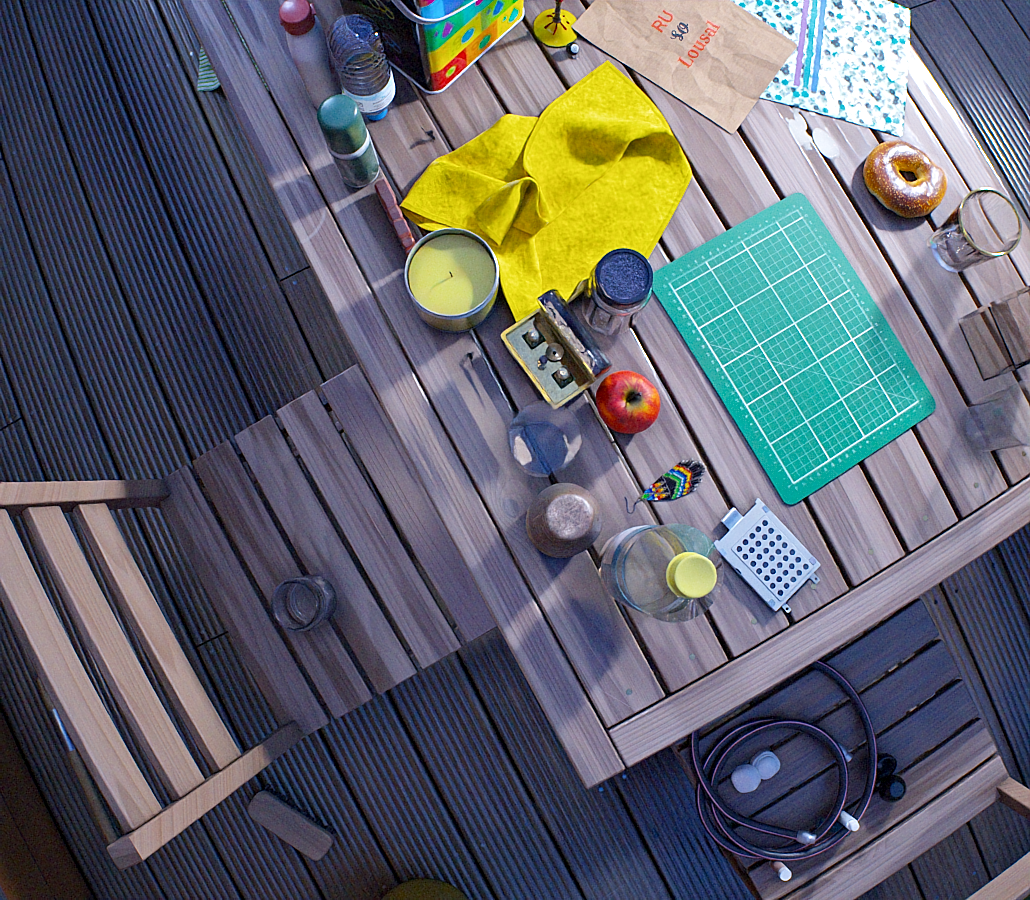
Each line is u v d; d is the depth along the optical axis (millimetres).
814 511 974
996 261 1008
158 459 1710
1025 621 1680
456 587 1246
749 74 1030
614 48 1033
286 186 1013
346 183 1007
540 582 962
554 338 969
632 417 926
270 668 1231
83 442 1713
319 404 1274
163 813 850
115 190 1777
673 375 989
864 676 1232
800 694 1230
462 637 1255
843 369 988
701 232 1009
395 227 980
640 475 976
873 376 988
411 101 1026
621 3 1042
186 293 1749
